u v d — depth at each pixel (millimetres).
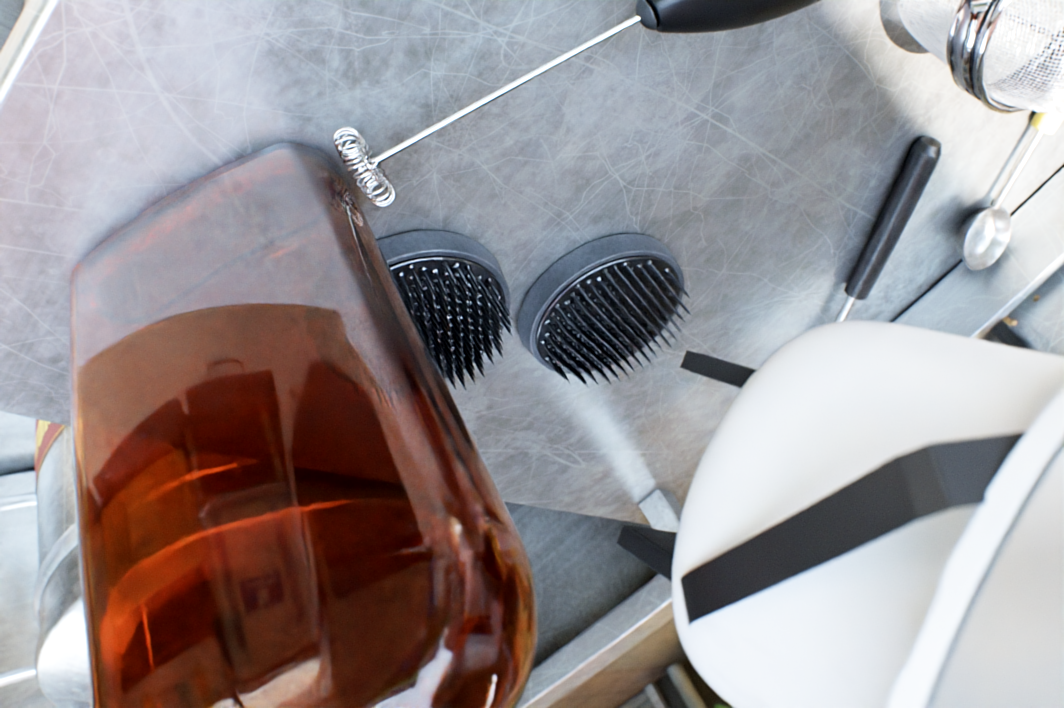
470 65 230
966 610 71
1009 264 433
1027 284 423
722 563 110
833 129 320
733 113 289
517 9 223
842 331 122
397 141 239
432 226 269
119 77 189
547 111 254
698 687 4594
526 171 268
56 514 457
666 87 267
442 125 223
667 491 520
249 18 193
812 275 397
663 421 446
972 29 233
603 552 822
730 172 313
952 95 336
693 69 266
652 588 730
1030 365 96
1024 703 64
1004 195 402
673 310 332
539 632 844
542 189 278
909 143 349
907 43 300
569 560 847
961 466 77
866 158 344
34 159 194
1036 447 75
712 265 354
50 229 210
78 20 174
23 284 218
